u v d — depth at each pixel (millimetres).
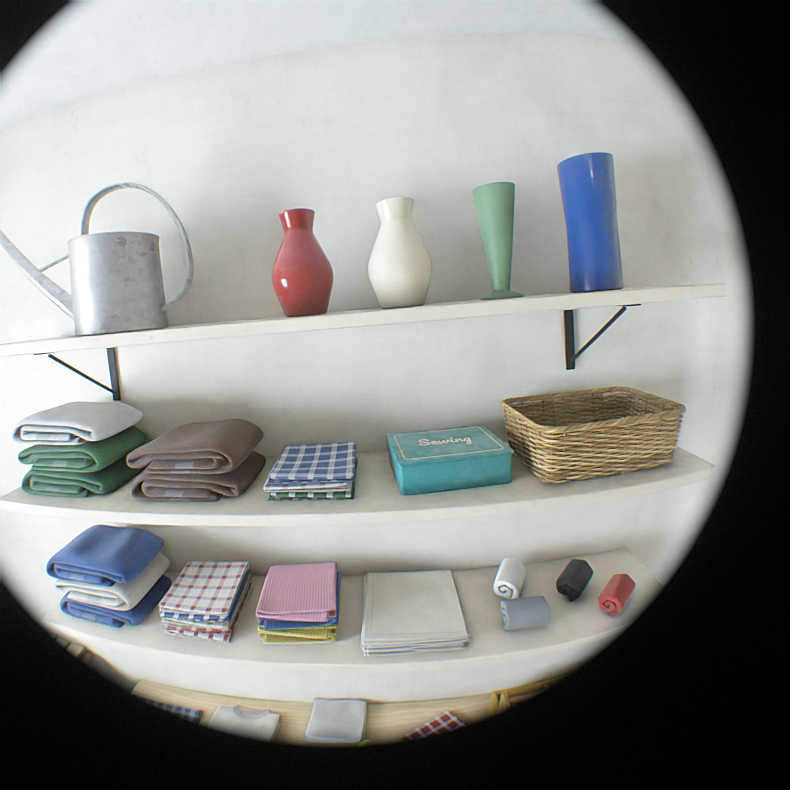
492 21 694
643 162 724
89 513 615
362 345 805
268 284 814
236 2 605
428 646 607
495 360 783
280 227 803
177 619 666
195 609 659
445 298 783
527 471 641
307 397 823
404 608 690
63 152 836
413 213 777
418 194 773
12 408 897
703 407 745
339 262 797
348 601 756
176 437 698
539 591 707
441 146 762
